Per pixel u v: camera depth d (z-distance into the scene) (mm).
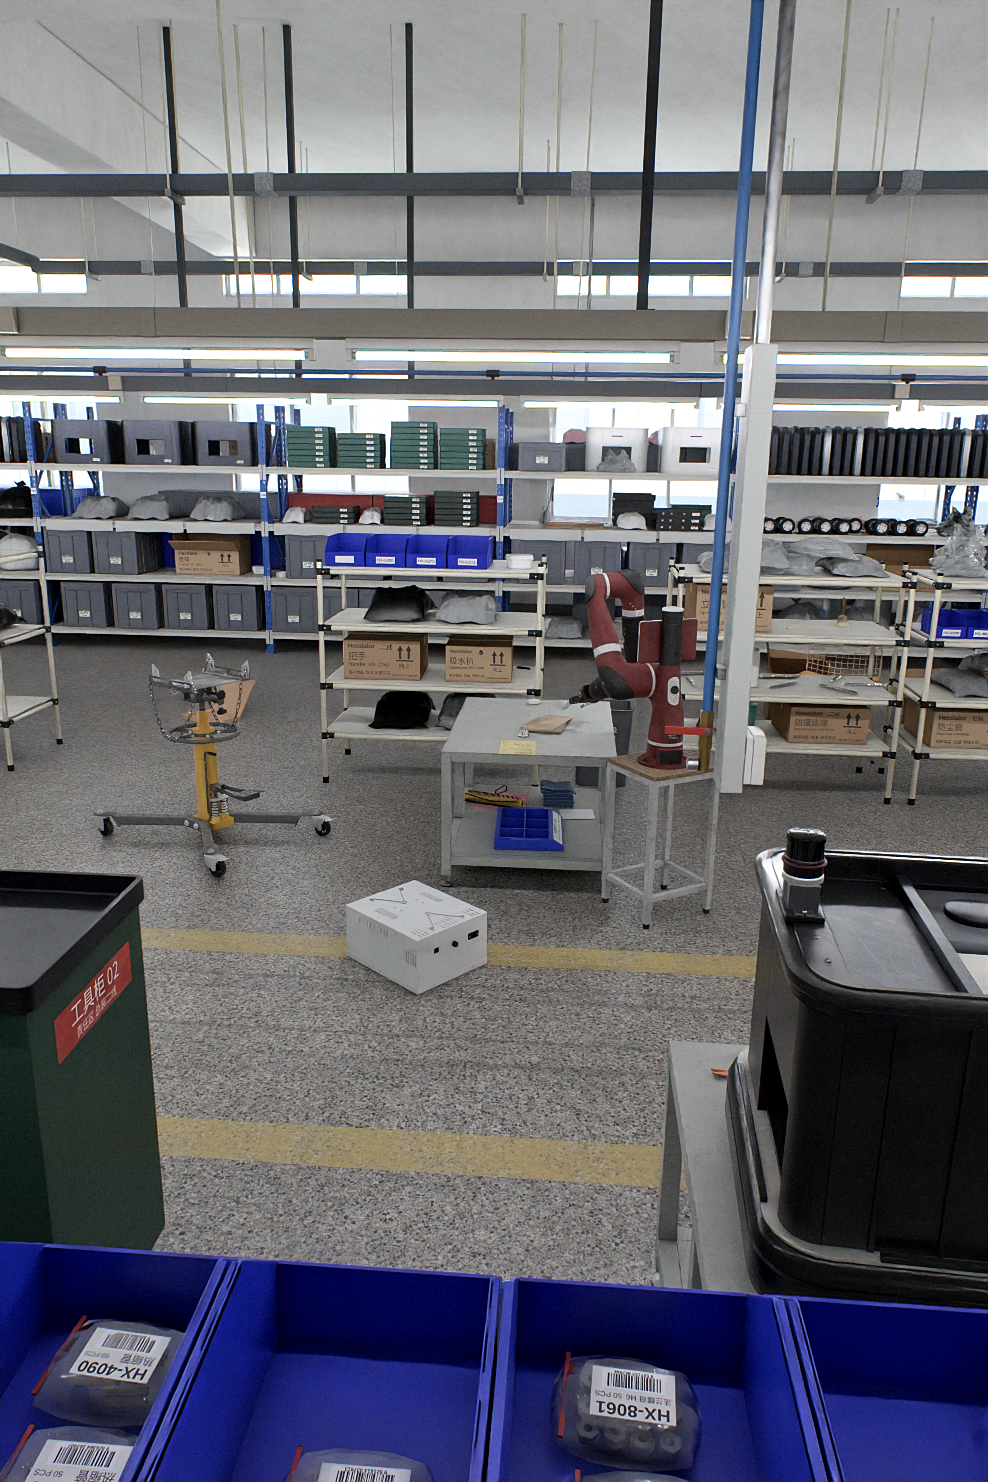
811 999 1316
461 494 9016
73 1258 680
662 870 4368
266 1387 645
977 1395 646
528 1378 654
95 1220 1916
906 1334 645
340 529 9086
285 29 6651
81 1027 1832
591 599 4007
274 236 11160
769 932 1640
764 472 1676
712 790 4022
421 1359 666
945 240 10678
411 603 5567
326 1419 624
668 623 3866
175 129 6870
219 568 9437
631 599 4074
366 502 9699
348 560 5444
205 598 9348
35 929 1914
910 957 1473
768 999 1617
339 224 11079
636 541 8920
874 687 5649
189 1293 678
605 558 9000
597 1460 601
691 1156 1788
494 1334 545
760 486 1683
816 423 11242
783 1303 568
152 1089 2165
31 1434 611
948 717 5466
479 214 10948
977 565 9120
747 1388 635
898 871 1725
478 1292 662
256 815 4930
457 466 8937
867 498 11406
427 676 5757
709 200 10747
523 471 8849
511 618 5761
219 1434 563
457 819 4785
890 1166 1346
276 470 9011
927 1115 1321
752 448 1668
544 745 4335
